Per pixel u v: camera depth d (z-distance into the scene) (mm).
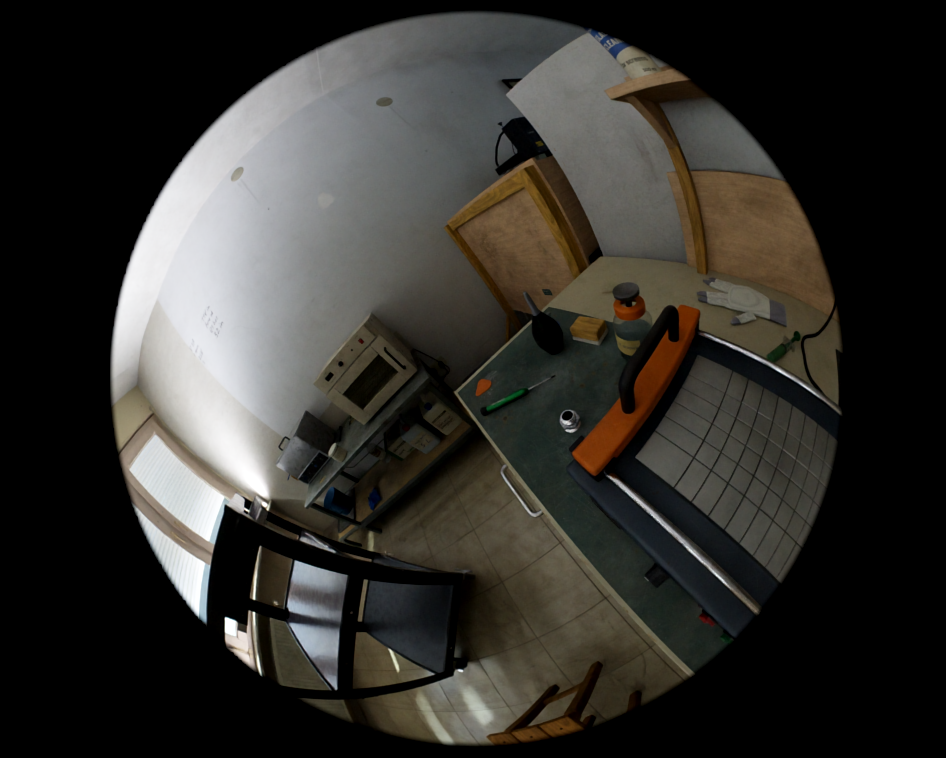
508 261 1028
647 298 337
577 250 597
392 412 966
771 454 52
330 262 980
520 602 600
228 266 630
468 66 475
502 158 1051
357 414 1003
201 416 734
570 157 347
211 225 413
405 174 913
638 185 283
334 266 1000
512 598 629
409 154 849
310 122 421
